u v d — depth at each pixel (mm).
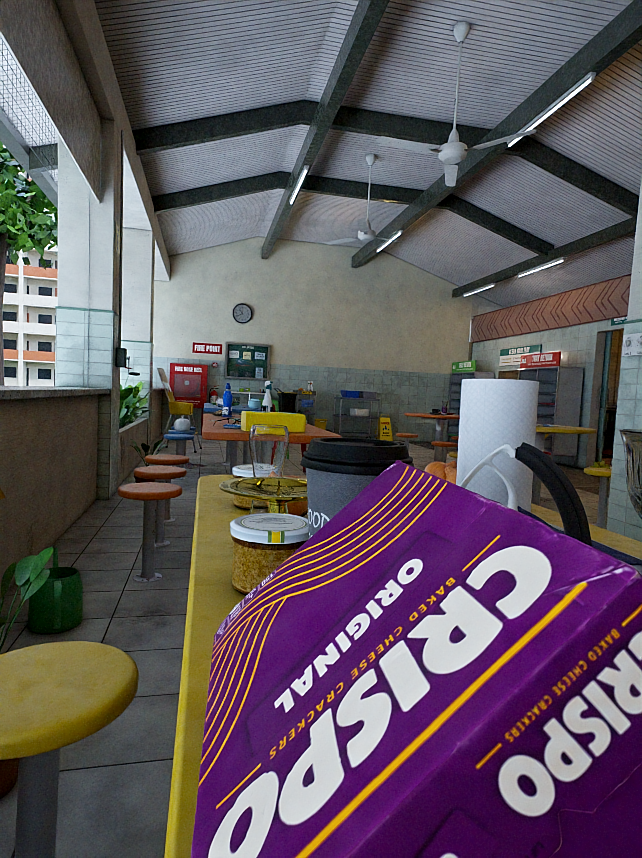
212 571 587
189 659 397
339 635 228
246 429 2571
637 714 145
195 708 337
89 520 3772
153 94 4923
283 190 8346
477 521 224
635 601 143
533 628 148
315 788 154
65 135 3240
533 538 184
